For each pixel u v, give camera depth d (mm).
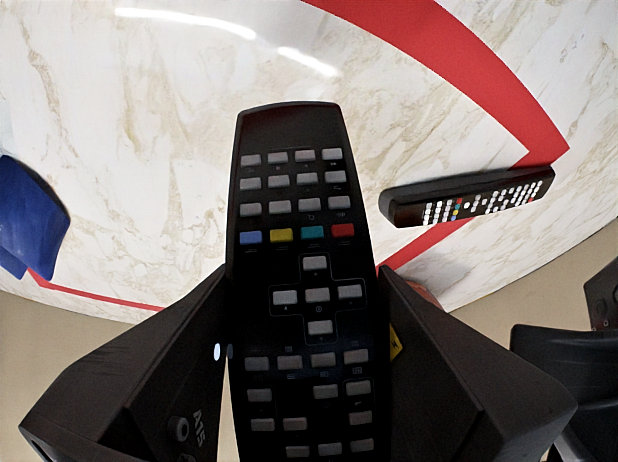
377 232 337
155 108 174
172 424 51
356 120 201
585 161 230
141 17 117
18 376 416
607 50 107
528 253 442
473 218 324
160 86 160
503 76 160
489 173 248
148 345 56
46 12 86
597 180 259
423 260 416
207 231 311
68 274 391
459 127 205
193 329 70
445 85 173
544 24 114
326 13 132
